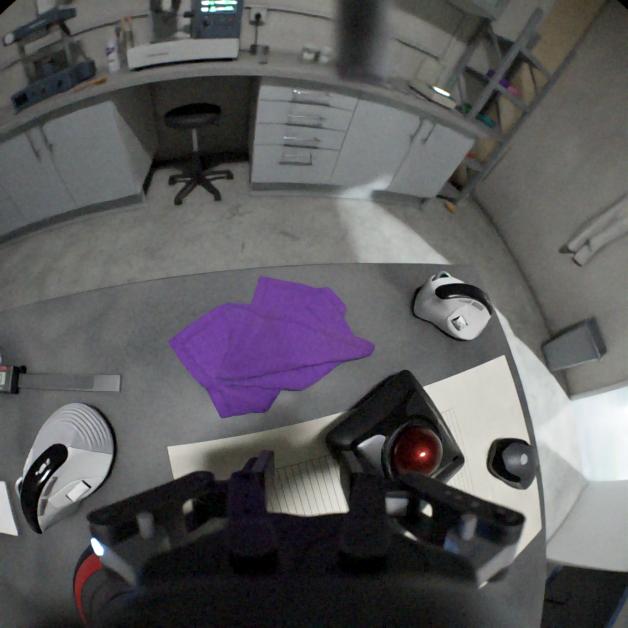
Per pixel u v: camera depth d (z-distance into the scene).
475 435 0.237
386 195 1.685
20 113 0.328
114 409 0.168
